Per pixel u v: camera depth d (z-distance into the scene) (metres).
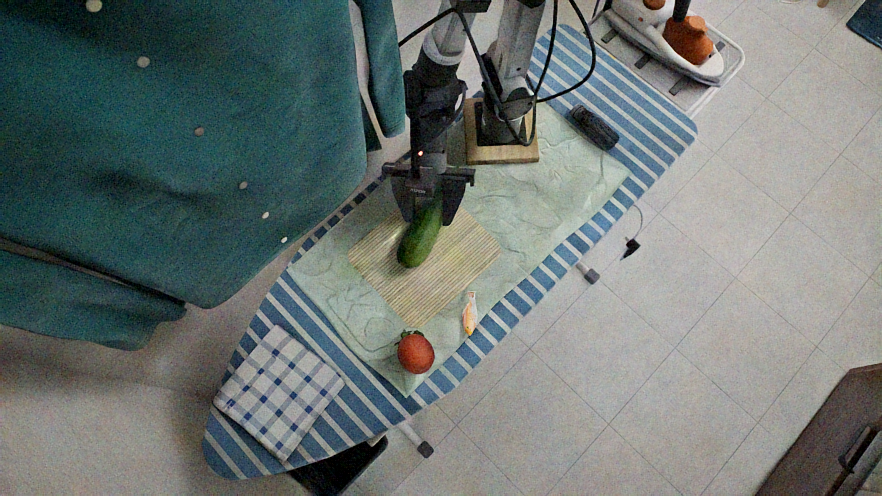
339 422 0.874
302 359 0.895
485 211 0.986
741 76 2.122
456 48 0.739
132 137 0.453
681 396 1.749
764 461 1.690
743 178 1.987
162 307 0.660
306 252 0.959
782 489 1.539
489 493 1.657
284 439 0.859
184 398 1.217
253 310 1.221
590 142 1.032
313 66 0.559
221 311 1.114
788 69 2.134
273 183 0.647
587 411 1.733
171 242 0.601
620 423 1.722
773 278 1.872
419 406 0.883
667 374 1.770
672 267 1.881
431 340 0.914
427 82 0.789
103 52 0.400
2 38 0.339
